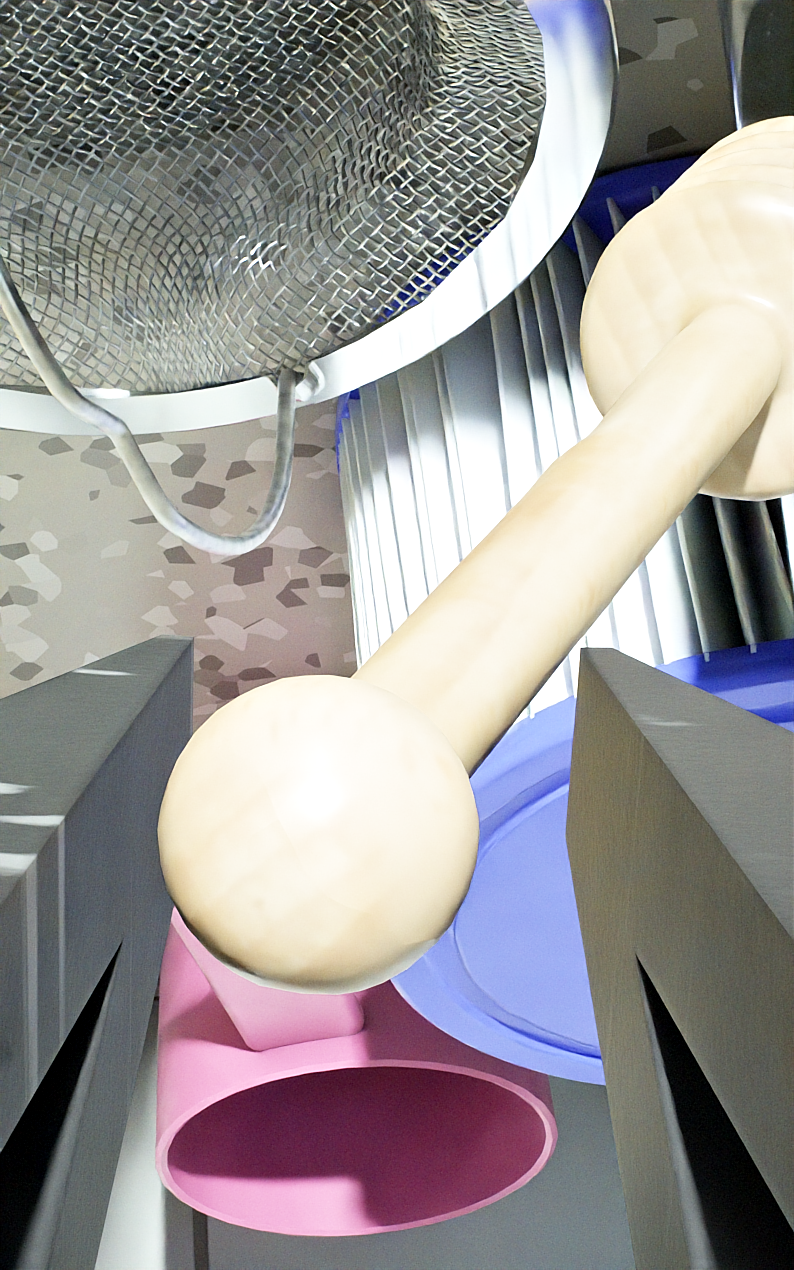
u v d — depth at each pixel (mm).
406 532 387
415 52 356
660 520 157
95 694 132
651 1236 127
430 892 114
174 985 475
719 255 187
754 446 191
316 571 454
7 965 106
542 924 382
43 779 119
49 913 113
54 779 119
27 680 471
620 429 160
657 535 157
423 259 399
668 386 169
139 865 132
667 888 123
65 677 134
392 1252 542
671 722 130
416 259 367
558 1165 562
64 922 116
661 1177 125
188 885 115
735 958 111
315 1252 537
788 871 110
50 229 377
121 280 375
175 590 455
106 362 411
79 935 119
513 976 393
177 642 142
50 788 117
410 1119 506
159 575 451
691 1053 126
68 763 121
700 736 128
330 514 442
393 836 113
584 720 142
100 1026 126
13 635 461
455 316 373
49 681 133
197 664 471
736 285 188
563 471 153
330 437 428
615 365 192
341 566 453
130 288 375
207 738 116
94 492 434
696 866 118
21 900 107
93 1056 125
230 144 377
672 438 162
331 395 383
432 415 392
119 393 380
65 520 439
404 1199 500
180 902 116
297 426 425
